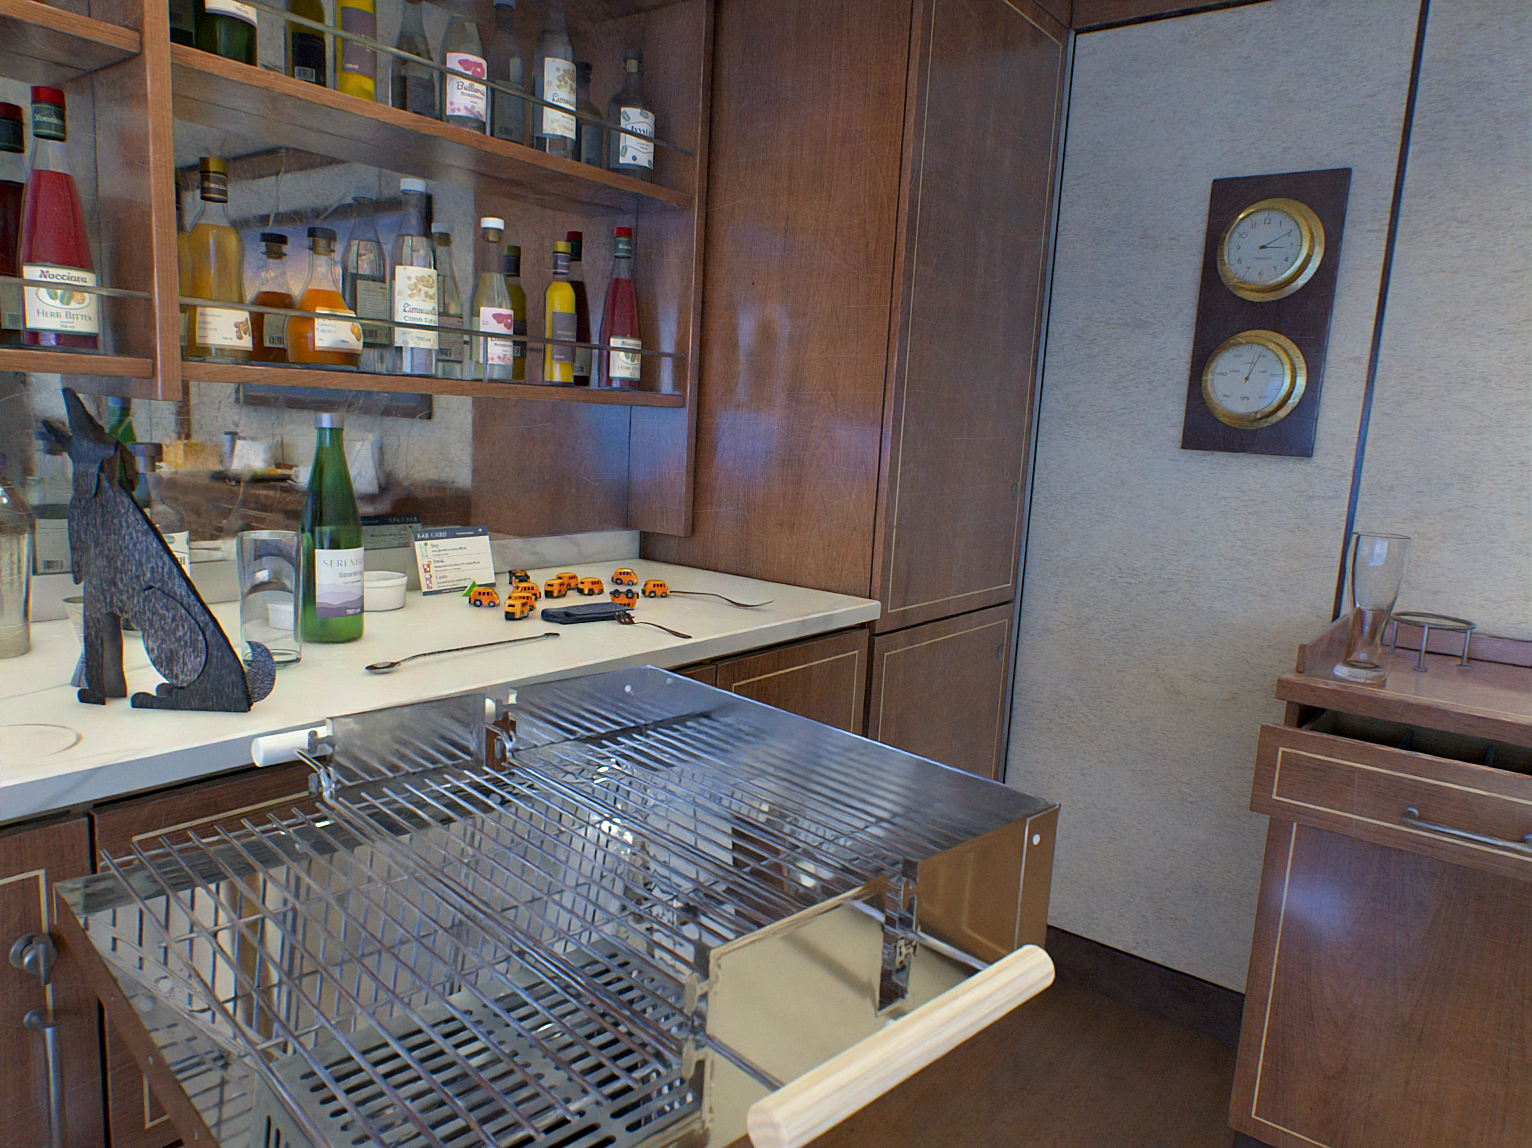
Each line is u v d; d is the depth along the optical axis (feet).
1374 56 6.073
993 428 7.025
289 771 3.363
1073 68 7.137
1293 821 4.842
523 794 3.315
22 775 2.732
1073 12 7.047
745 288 6.522
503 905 3.115
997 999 1.867
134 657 3.938
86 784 2.832
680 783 3.523
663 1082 2.571
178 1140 3.282
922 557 6.498
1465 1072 4.972
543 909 3.183
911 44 5.686
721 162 6.543
